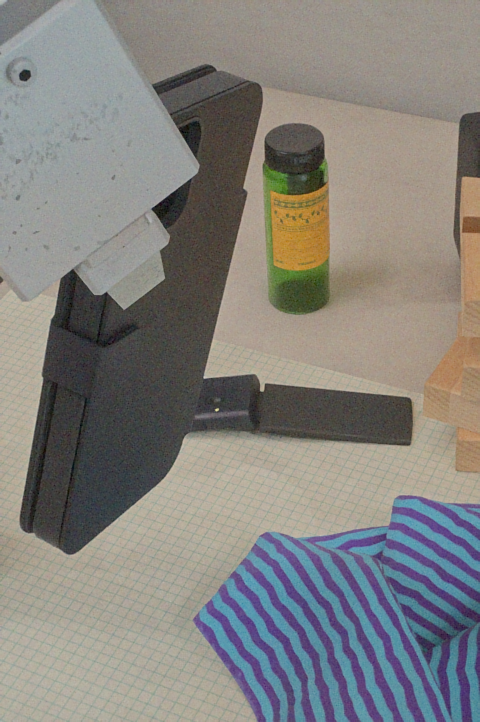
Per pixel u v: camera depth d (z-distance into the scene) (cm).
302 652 56.2
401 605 57.9
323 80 93.9
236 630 56.8
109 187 32.7
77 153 31.7
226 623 56.7
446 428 67.6
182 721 55.5
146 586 61.0
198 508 64.4
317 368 71.5
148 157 32.8
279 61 94.5
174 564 61.9
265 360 72.2
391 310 75.0
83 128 31.4
